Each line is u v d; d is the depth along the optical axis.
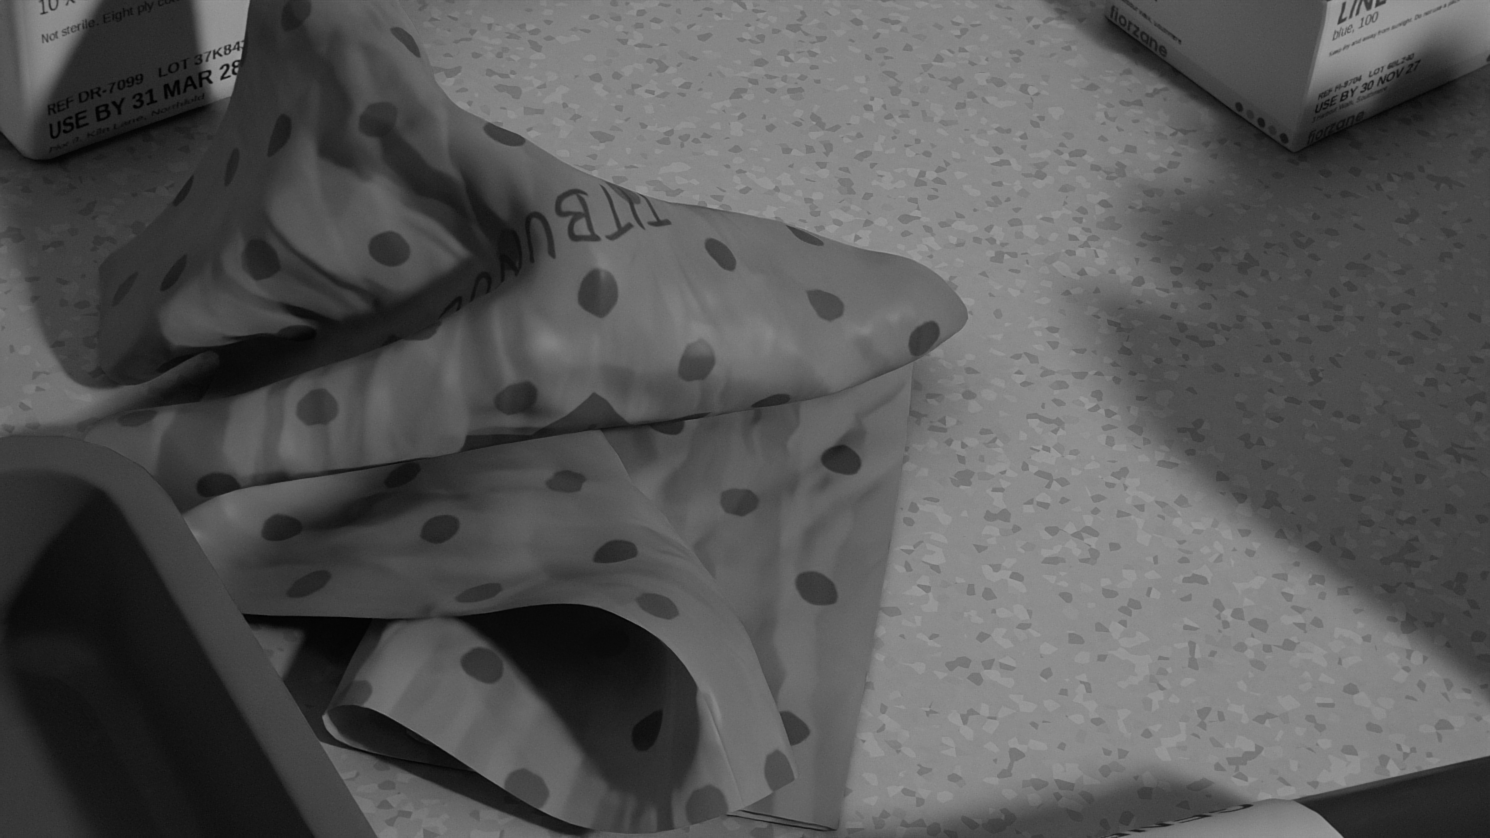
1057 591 0.620
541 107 0.731
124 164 0.703
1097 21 0.776
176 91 0.710
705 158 0.721
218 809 0.544
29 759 0.564
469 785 0.570
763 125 0.733
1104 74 0.759
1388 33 0.733
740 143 0.726
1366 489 0.650
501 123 0.725
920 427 0.655
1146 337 0.683
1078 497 0.642
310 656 0.592
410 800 0.567
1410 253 0.713
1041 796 0.579
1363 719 0.600
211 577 0.550
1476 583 0.631
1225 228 0.715
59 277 0.671
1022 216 0.713
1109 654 0.608
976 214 0.712
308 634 0.596
